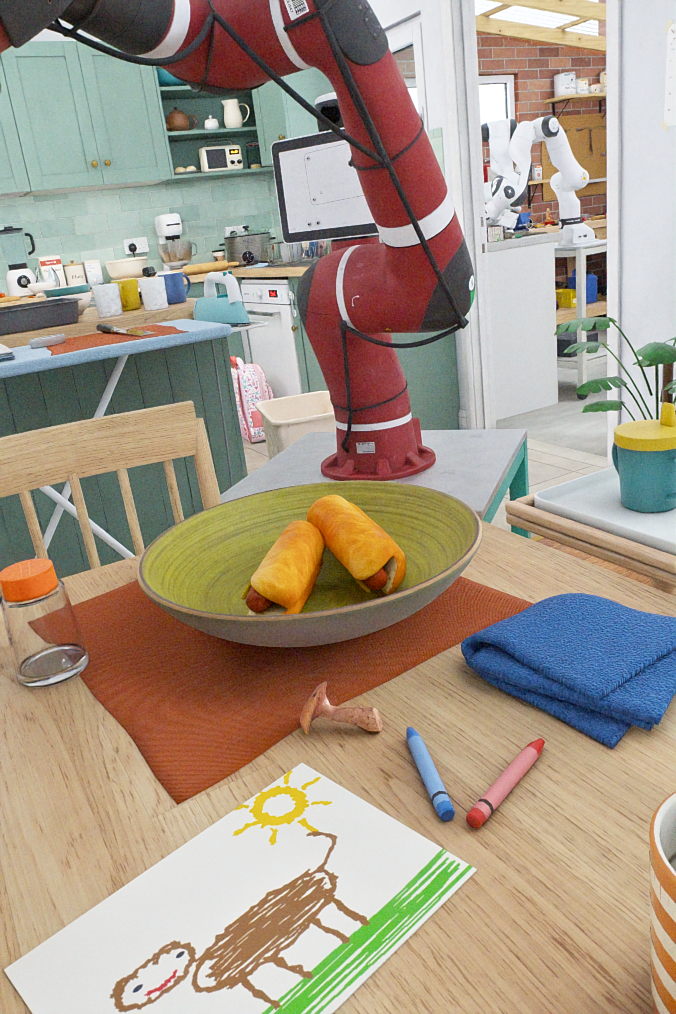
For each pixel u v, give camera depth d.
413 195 1.005
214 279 2.238
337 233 1.290
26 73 4.125
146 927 0.426
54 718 0.633
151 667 0.689
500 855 0.446
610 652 0.582
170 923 0.427
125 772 0.557
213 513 0.843
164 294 2.439
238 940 0.411
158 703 0.634
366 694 0.612
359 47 0.880
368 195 1.028
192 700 0.632
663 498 0.863
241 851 0.471
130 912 0.437
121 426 1.111
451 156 3.592
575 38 6.048
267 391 4.312
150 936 0.420
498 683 0.594
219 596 0.759
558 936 0.393
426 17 3.521
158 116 4.486
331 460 1.421
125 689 0.660
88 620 0.792
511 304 4.096
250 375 4.268
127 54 0.812
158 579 0.724
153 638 0.740
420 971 0.384
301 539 0.732
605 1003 0.358
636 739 0.525
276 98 4.217
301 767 0.537
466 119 3.527
